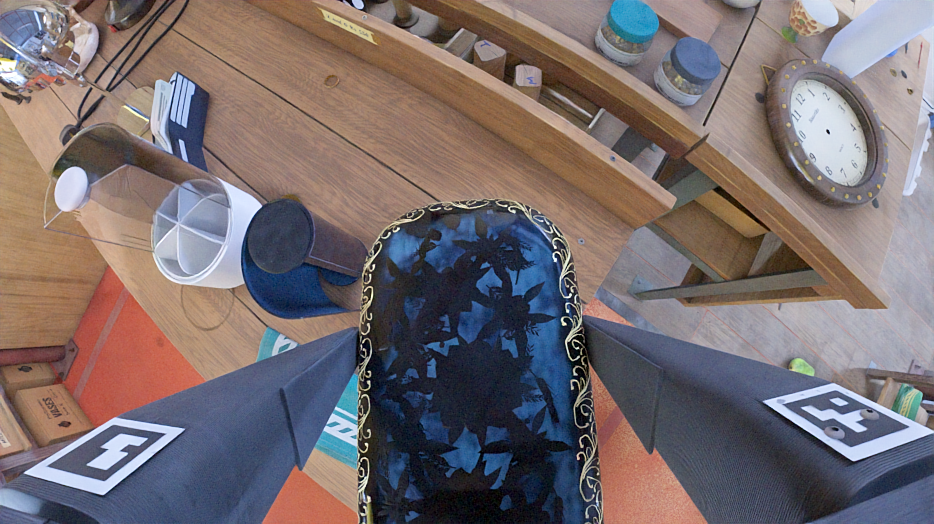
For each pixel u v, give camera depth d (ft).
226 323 1.496
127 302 4.118
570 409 0.340
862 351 3.518
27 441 2.868
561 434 0.329
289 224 0.970
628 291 3.814
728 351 3.665
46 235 3.131
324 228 1.063
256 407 0.205
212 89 1.672
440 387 0.355
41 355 3.644
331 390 0.319
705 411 0.176
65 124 1.739
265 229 0.972
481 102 1.356
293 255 0.958
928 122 3.074
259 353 1.460
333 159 1.568
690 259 2.317
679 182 1.698
